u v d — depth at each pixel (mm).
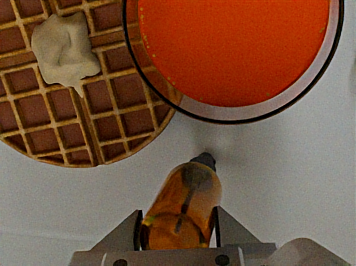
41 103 378
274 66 227
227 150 380
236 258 217
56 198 415
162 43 231
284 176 380
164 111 365
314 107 361
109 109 369
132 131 374
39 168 409
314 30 220
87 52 351
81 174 405
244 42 226
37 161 407
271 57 226
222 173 386
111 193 406
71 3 352
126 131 372
